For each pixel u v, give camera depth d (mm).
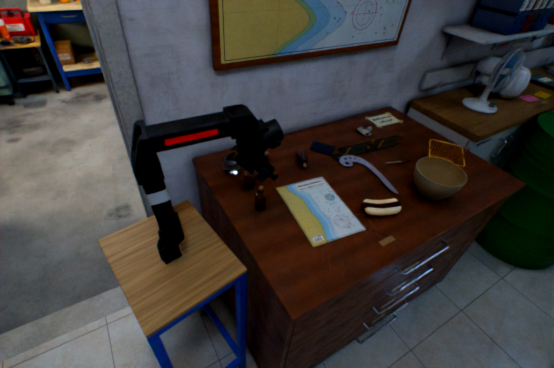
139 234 997
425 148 1472
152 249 957
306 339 1053
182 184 1365
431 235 1048
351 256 959
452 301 1838
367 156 1388
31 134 2865
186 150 1267
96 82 3802
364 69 1525
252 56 1141
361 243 1001
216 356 1523
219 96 1196
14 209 2158
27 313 1620
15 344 1503
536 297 1896
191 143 699
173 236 853
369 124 1617
